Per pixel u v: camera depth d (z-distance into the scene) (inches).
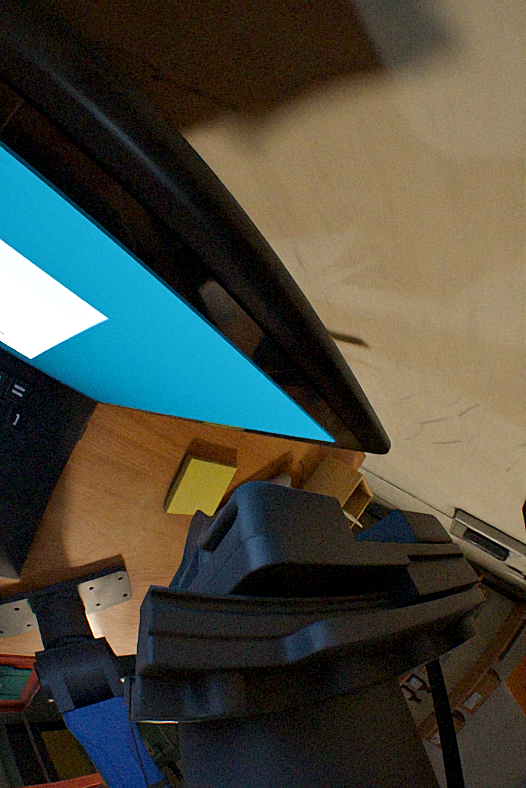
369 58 2.49
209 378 2.50
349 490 18.73
